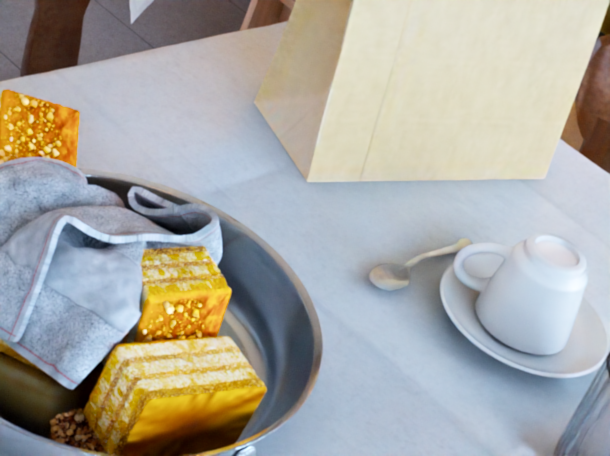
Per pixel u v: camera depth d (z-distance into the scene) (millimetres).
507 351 997
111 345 779
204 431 806
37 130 887
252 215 1061
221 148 1127
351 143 1124
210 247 857
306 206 1095
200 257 834
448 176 1193
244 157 1127
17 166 855
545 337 995
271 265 935
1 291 806
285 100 1179
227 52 1266
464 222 1148
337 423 895
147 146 1097
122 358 770
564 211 1215
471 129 1176
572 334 1040
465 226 1143
